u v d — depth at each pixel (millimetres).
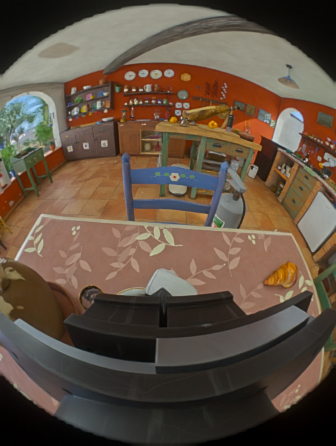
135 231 375
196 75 1691
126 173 453
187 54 1035
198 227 396
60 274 267
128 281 281
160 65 1544
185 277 296
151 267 310
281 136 2327
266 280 267
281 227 1538
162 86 1967
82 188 1913
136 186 1958
